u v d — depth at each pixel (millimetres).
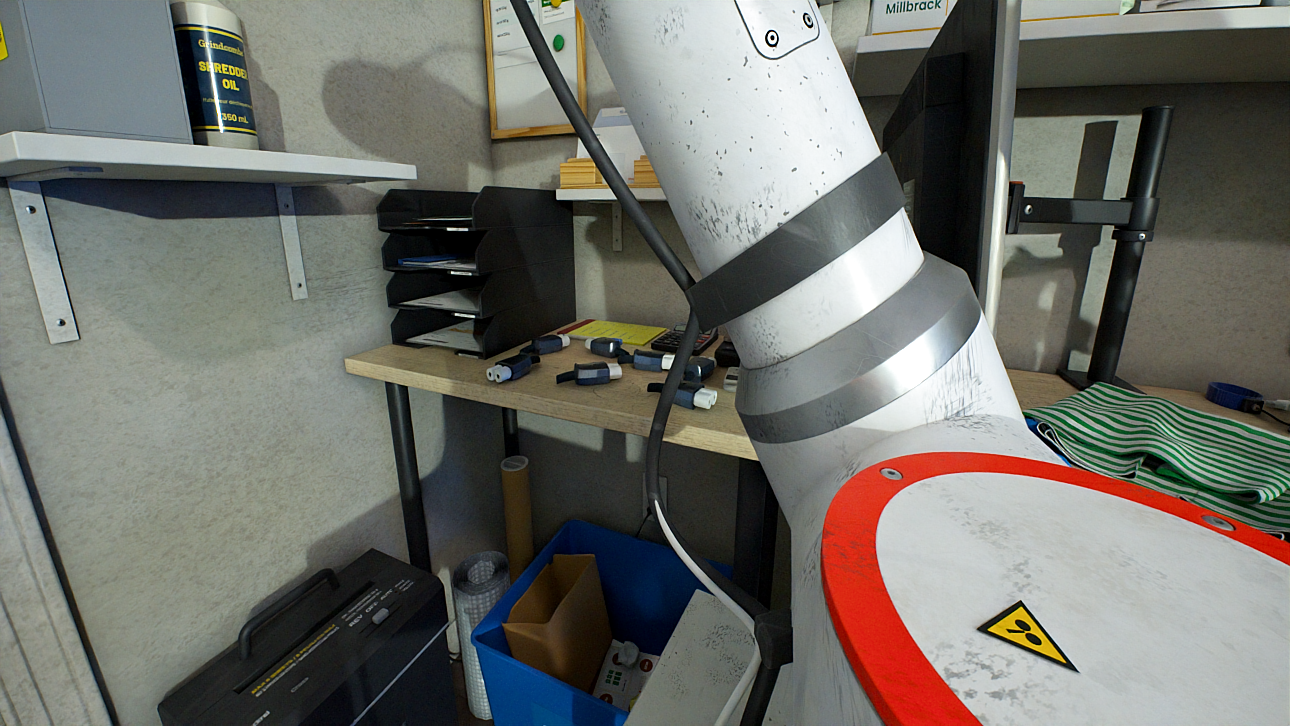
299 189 743
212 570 671
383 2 847
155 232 578
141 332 574
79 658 527
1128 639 71
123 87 376
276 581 760
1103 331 699
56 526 513
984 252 311
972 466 123
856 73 684
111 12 364
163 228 586
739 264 179
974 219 319
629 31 175
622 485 1221
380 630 725
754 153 165
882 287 167
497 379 708
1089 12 505
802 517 180
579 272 1135
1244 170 640
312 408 796
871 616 77
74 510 527
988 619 76
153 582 605
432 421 1058
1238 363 688
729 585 189
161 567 612
